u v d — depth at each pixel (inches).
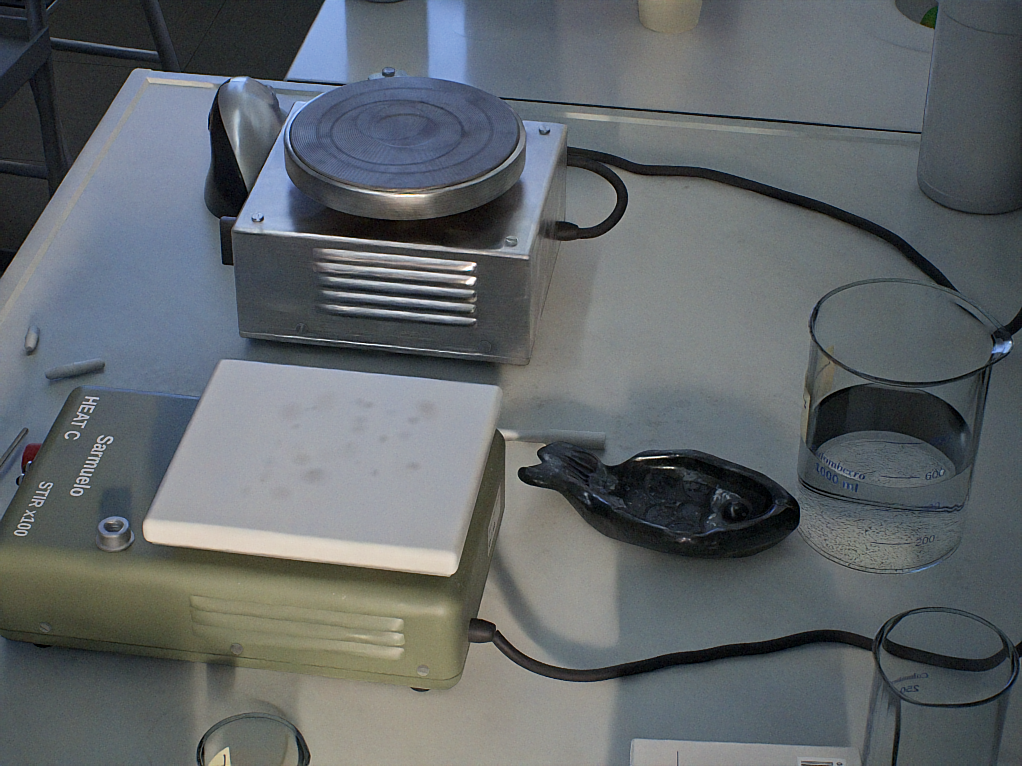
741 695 49.18
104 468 50.62
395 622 47.38
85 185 66.79
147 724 48.30
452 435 49.78
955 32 63.13
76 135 141.09
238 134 64.75
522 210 58.58
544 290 60.63
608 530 53.13
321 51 74.02
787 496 53.29
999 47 62.58
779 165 68.13
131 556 48.13
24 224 132.33
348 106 60.33
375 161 57.93
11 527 48.89
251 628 48.03
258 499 47.87
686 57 73.88
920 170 66.65
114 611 48.56
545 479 53.78
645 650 50.34
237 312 59.30
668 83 72.39
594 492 53.56
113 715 48.51
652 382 58.81
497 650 50.30
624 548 53.25
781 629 50.95
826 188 67.03
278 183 59.61
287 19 154.57
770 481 53.72
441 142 58.77
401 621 47.38
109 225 64.99
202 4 156.37
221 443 49.47
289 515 47.43
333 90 61.07
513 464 55.88
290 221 58.04
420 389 51.20
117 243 64.19
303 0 157.01
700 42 74.77
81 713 48.56
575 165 63.53
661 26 75.14
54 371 58.46
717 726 48.39
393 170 57.57
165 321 60.95
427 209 57.08
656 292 62.33
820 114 70.77
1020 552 53.25
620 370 59.24
